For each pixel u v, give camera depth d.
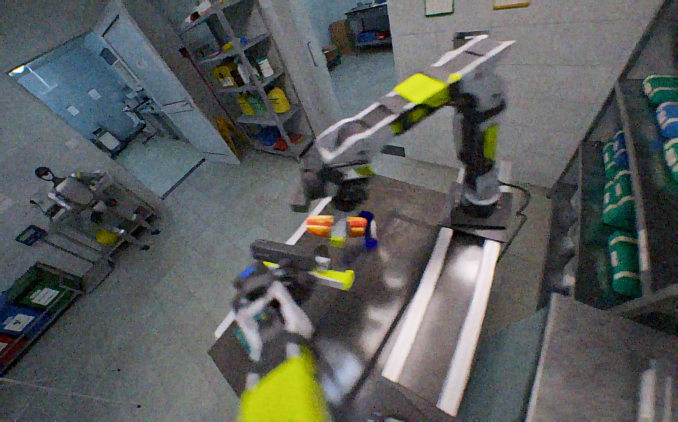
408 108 0.307
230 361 0.606
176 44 2.748
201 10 1.603
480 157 0.430
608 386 0.341
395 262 0.656
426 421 0.376
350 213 0.458
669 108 0.617
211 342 1.576
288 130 2.988
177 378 1.464
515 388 0.499
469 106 0.394
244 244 2.115
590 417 0.326
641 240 0.486
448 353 0.474
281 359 0.220
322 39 4.740
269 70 2.041
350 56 4.803
